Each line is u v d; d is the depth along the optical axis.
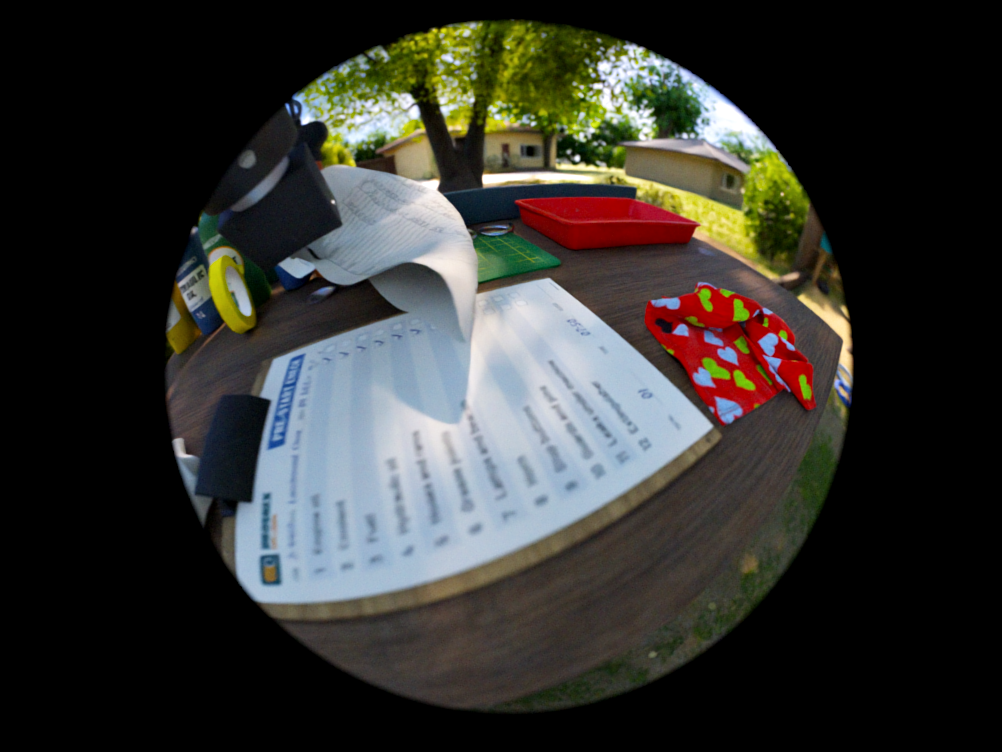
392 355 0.188
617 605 0.078
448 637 0.071
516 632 0.073
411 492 0.114
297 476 0.116
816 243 2.806
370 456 0.128
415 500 0.111
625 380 0.161
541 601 0.083
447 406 0.152
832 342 0.192
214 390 0.174
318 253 0.237
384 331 0.212
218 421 0.115
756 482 0.104
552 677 0.057
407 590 0.083
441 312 0.226
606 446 0.128
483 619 0.078
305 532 0.094
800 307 0.255
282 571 0.076
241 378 0.186
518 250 0.345
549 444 0.132
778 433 0.123
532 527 0.102
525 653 0.066
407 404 0.154
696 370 0.167
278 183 0.126
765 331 0.172
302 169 0.131
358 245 0.260
